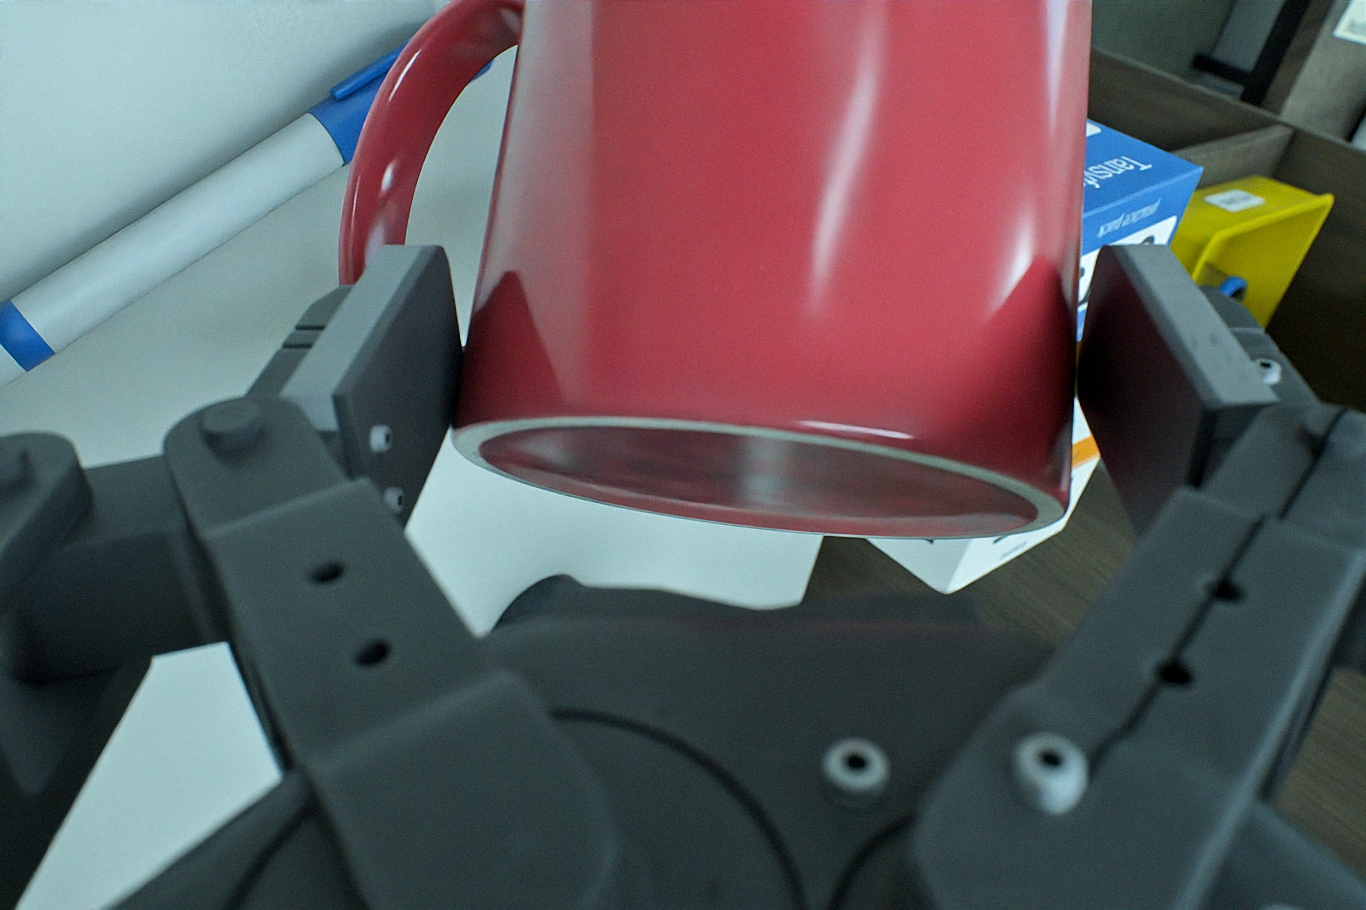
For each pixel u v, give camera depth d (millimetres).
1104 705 64
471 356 137
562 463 159
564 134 131
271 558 77
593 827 55
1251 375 104
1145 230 338
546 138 133
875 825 65
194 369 273
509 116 146
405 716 64
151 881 64
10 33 209
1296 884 61
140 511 99
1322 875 61
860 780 65
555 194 129
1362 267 1218
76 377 252
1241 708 63
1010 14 130
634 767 69
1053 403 129
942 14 125
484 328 134
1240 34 3039
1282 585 72
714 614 81
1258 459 92
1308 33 1278
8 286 232
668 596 83
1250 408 101
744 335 114
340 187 276
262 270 272
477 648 69
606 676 75
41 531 92
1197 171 345
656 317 117
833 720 71
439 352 136
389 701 66
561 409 119
